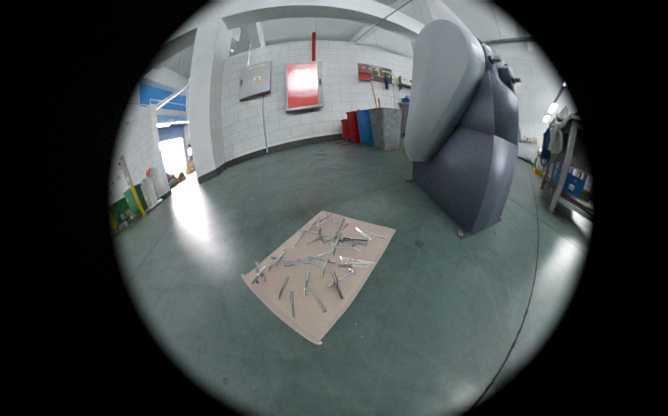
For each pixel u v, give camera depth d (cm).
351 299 30.5
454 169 50.9
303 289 32.5
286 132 240.8
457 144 45.5
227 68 114.8
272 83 183.1
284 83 193.3
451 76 26.0
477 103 27.0
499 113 21.7
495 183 33.5
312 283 34.7
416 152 65.8
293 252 44.8
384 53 220.1
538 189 66.9
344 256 43.2
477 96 25.4
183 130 378.4
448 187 56.9
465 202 46.0
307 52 172.5
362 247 46.0
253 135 214.9
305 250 45.8
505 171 31.8
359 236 50.7
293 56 167.3
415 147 65.8
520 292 13.5
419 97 49.6
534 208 42.8
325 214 63.5
